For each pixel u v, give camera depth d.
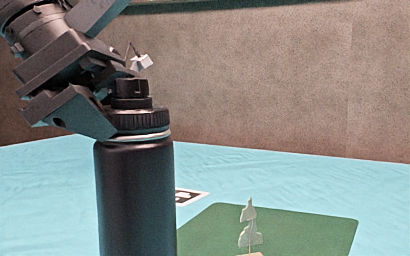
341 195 0.929
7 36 0.389
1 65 2.085
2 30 0.391
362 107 1.354
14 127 2.128
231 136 1.590
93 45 0.374
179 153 1.363
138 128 0.382
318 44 1.382
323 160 1.251
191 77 1.625
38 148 1.463
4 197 0.950
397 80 1.295
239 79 1.533
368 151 1.369
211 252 0.655
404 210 0.840
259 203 0.879
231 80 1.549
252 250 0.660
